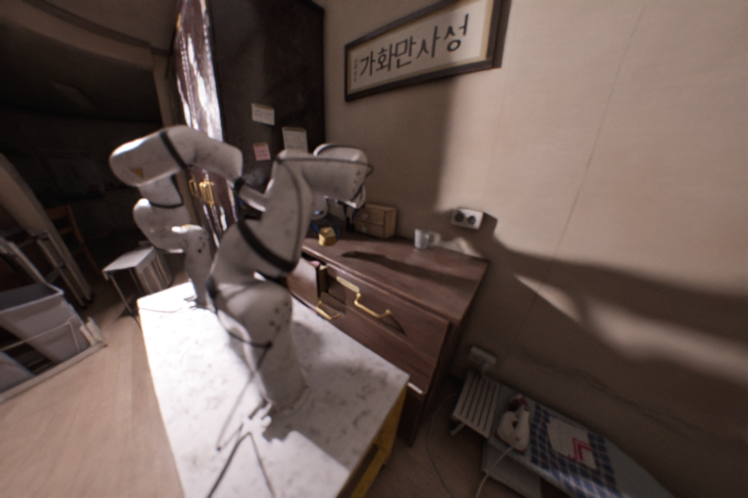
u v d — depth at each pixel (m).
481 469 0.699
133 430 0.738
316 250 0.832
